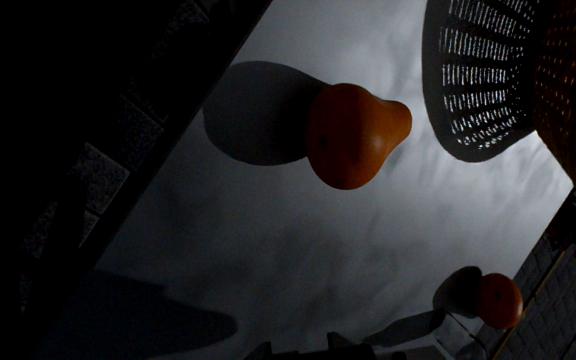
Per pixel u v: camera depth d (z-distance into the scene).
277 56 0.238
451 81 0.337
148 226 0.231
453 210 0.415
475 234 0.461
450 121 0.357
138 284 0.241
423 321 0.467
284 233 0.293
